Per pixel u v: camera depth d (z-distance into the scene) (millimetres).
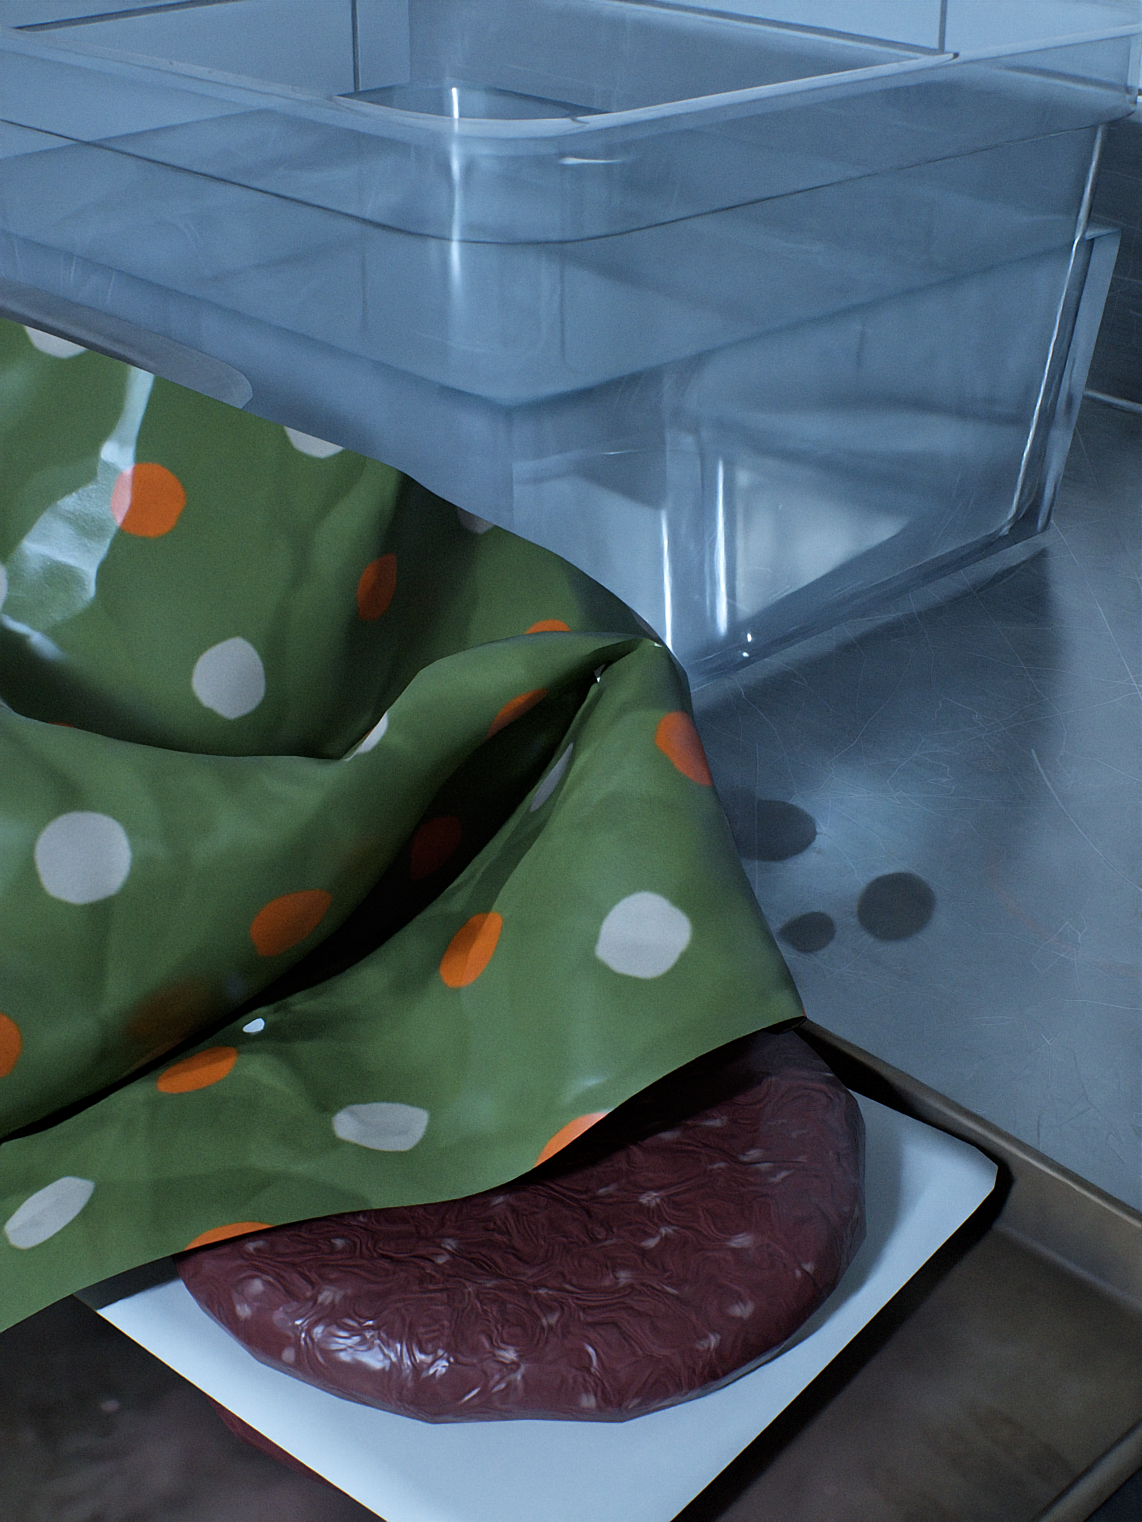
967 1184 326
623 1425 277
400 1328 269
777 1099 320
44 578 358
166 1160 292
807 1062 331
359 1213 292
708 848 304
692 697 508
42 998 298
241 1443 296
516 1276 283
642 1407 272
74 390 357
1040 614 552
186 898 297
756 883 434
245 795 299
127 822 294
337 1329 271
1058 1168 332
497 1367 268
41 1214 290
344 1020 324
